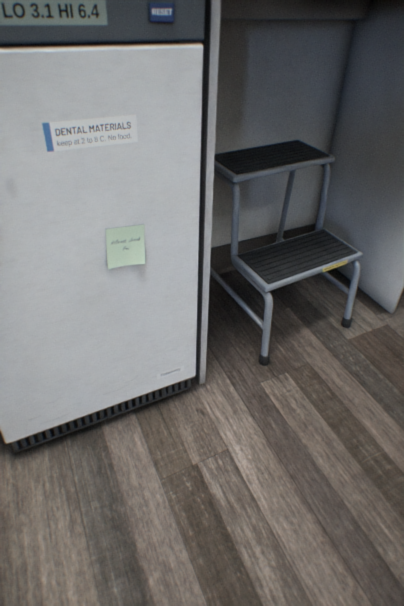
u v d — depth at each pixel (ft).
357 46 4.298
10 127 1.950
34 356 2.679
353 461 3.208
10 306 2.421
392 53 3.945
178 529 2.766
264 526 2.803
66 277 2.490
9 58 1.812
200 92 2.278
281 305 4.707
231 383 3.777
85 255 2.471
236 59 3.906
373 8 4.028
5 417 2.829
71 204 2.273
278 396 3.680
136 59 2.046
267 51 4.003
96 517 2.807
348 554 2.685
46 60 1.878
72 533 2.722
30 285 2.410
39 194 2.168
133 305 2.831
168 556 2.636
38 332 2.599
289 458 3.207
